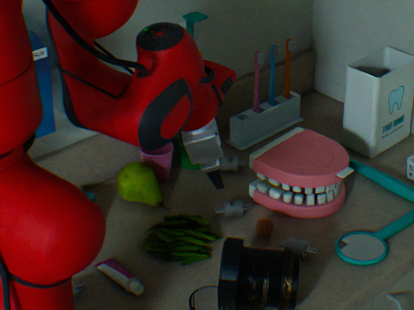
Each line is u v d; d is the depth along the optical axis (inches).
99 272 53.84
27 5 55.76
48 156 59.65
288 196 60.49
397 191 63.64
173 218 58.35
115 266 53.62
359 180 65.51
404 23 70.32
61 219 35.25
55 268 35.38
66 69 46.26
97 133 63.21
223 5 69.21
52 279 36.76
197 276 54.06
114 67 62.72
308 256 56.49
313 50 78.69
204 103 50.40
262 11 72.79
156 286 52.89
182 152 66.04
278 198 60.97
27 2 55.69
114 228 58.48
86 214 36.08
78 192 37.05
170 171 64.71
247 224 59.70
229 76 52.83
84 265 36.31
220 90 52.17
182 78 47.77
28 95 35.18
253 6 71.81
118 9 40.67
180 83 47.42
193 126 50.98
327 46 77.28
